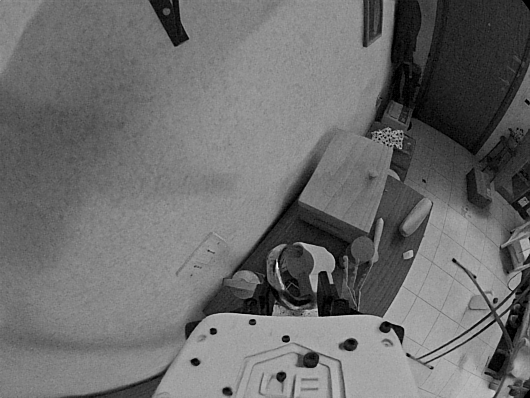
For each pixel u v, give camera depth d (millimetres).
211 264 414
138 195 190
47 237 106
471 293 683
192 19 118
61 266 127
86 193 135
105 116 118
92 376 206
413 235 432
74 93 83
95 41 70
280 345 59
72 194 121
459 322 629
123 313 246
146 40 104
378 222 474
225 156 274
